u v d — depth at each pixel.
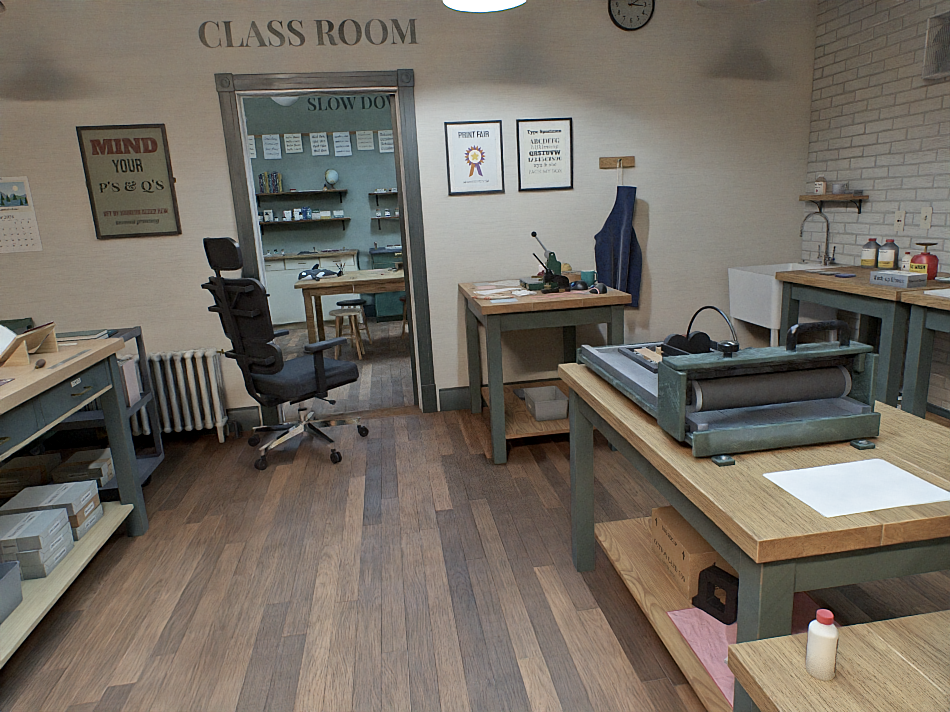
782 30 4.118
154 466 3.252
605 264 4.206
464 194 4.040
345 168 7.810
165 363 3.788
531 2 3.847
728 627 1.800
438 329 4.209
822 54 4.117
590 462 2.283
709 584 1.846
